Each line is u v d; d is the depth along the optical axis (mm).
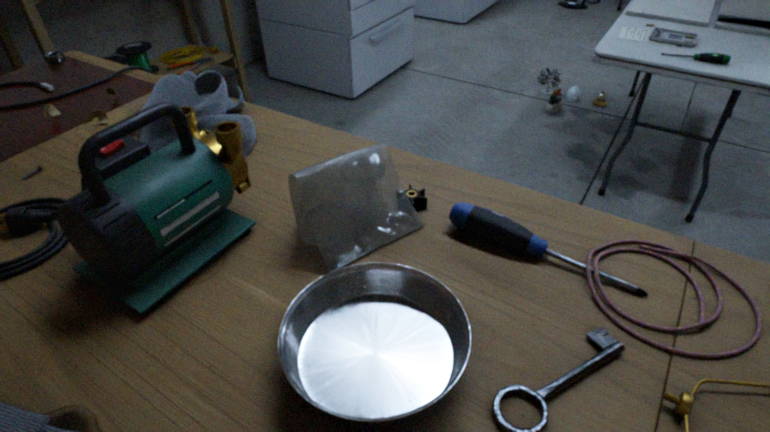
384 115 2663
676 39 1739
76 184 623
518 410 374
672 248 502
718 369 396
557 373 398
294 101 2819
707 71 1546
